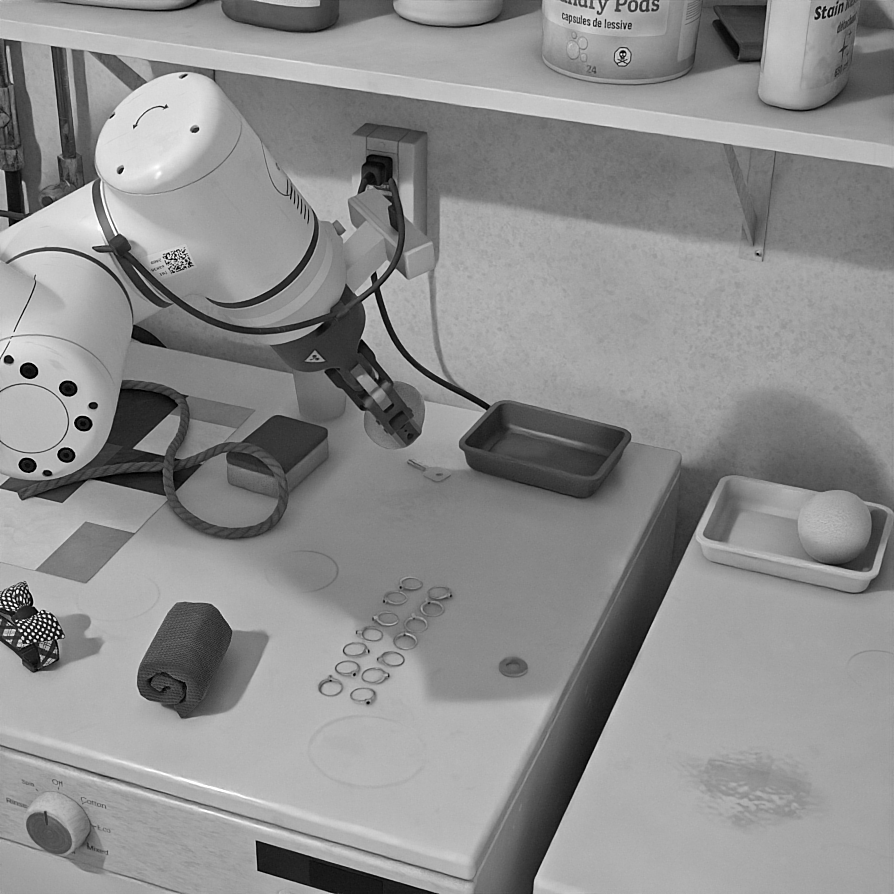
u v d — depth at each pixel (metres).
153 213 1.117
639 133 1.654
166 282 1.156
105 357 1.047
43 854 1.392
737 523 1.596
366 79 1.396
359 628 1.449
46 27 1.483
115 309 1.103
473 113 1.707
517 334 1.813
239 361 1.964
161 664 1.319
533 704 1.367
